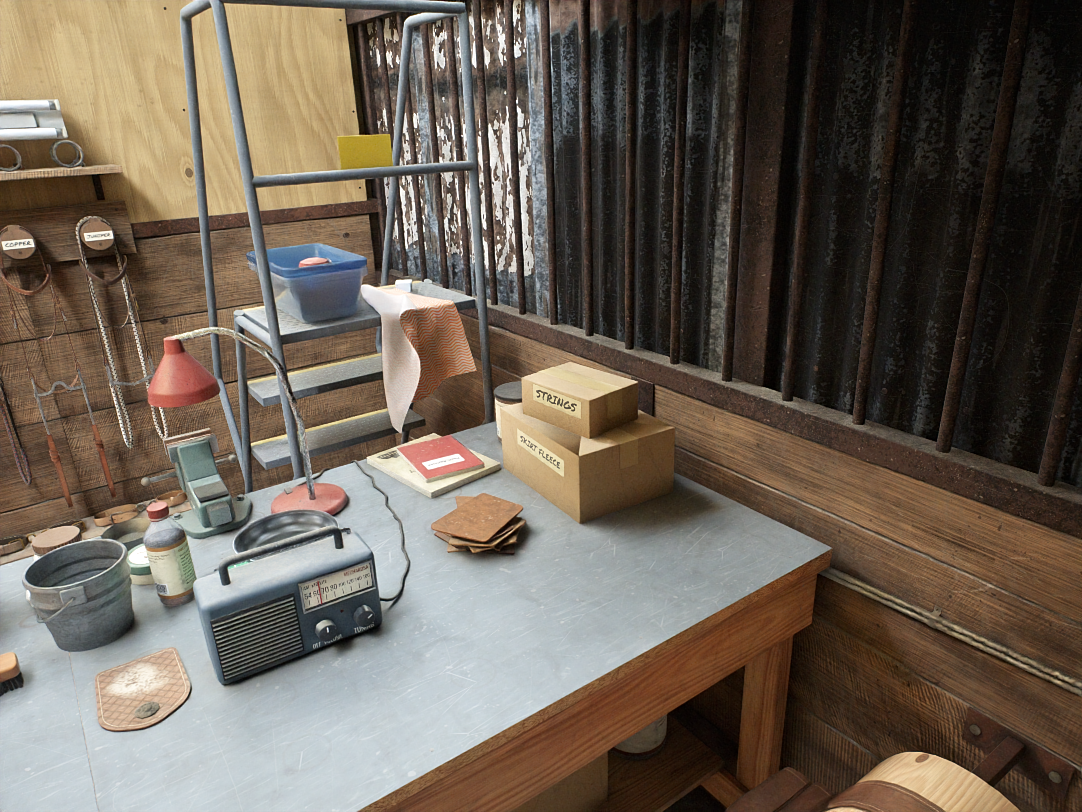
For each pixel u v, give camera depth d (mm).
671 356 1788
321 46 2718
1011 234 1178
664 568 1431
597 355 1994
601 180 1925
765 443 1597
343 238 2966
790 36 1376
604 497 1609
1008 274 1199
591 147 1945
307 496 1682
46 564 1295
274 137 2713
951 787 1184
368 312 2076
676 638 1253
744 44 1420
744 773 1755
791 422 1521
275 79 2661
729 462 1697
